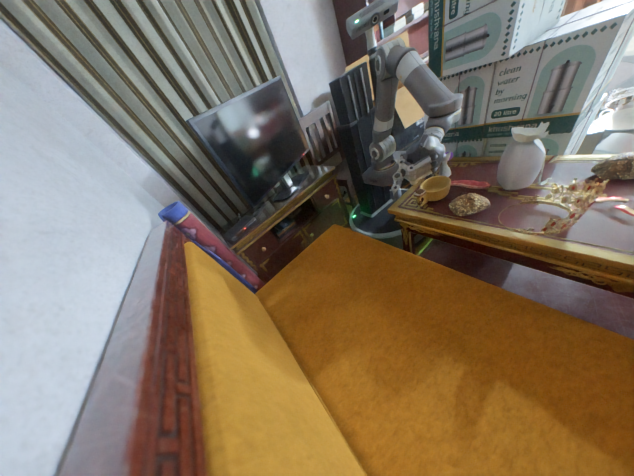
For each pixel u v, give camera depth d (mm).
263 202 1537
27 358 215
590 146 1000
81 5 954
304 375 655
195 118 917
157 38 1126
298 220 1633
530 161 584
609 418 383
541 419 415
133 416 176
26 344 223
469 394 485
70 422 206
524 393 449
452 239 768
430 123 569
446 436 454
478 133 911
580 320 498
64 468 167
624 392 396
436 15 734
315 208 1572
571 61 615
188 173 1461
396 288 765
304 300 921
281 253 1524
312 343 756
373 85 1017
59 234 385
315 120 1643
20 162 450
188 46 1216
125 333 283
